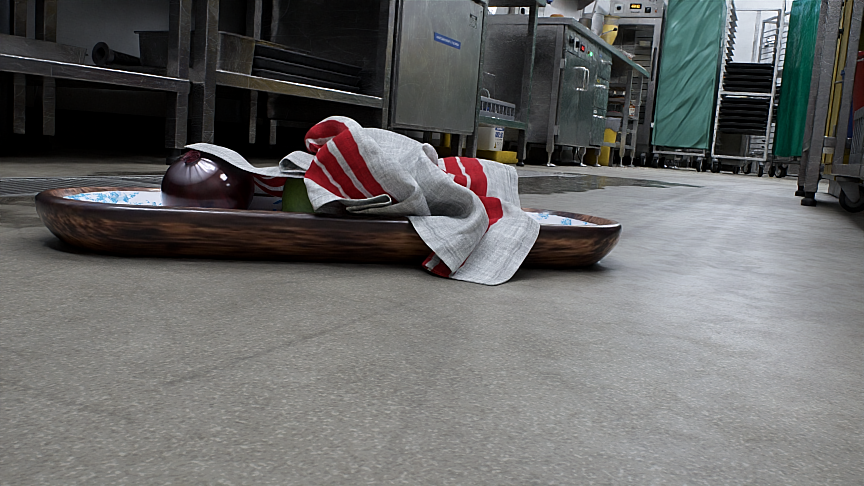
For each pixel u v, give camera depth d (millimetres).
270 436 248
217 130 2863
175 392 281
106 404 264
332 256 586
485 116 3516
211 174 603
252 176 634
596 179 2968
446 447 250
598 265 684
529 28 4012
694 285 613
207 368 312
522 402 300
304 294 469
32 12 2107
